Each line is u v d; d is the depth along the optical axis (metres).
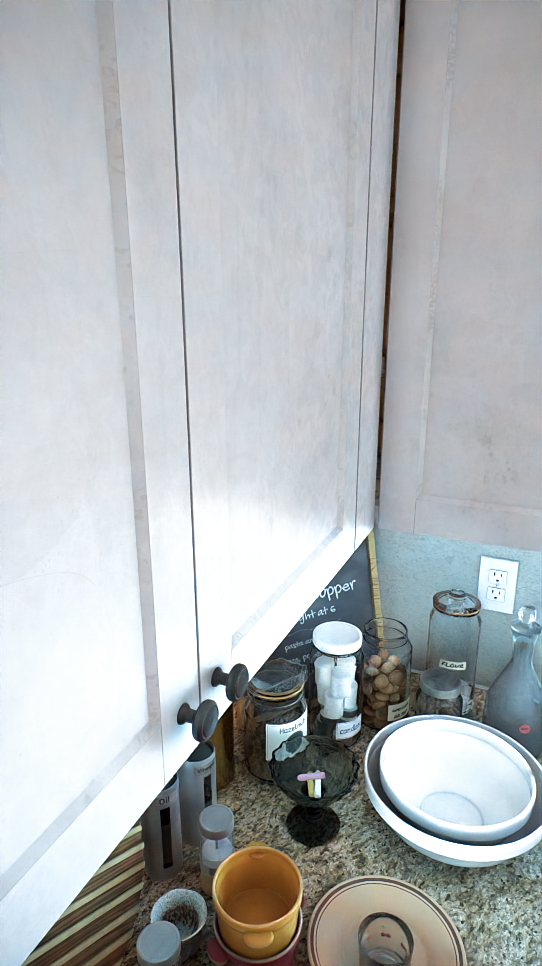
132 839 0.903
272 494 0.665
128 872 0.880
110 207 0.386
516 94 0.814
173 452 0.470
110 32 0.362
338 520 0.884
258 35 0.523
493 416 0.932
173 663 0.508
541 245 0.848
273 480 0.662
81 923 0.802
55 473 0.370
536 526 0.944
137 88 0.386
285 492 0.697
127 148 0.384
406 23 0.836
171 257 0.438
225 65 0.483
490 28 0.806
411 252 0.909
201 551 0.527
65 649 0.398
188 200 0.448
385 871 0.976
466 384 0.934
